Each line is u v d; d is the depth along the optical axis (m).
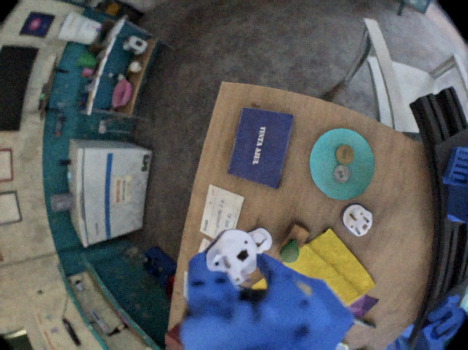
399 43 0.503
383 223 0.177
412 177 0.148
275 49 1.023
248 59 1.134
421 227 0.138
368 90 0.761
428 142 0.117
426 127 0.111
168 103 1.553
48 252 1.100
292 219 0.248
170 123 1.551
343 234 0.210
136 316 1.102
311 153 0.215
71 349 0.404
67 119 1.047
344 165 0.203
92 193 1.156
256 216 0.275
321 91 0.927
